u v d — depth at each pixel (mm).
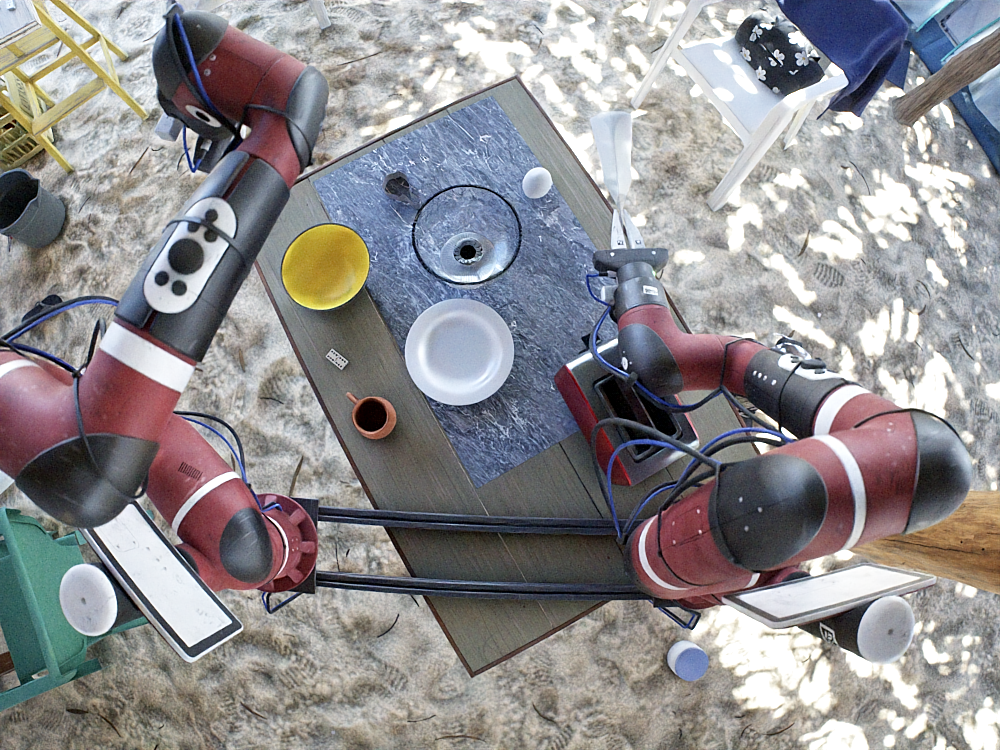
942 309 2038
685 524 544
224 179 440
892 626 502
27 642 1363
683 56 1727
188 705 1737
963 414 1963
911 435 407
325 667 1782
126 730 1707
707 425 1186
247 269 478
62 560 1286
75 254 2018
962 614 1823
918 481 382
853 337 2007
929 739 1739
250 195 449
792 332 2000
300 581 1074
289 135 467
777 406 629
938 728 1746
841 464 394
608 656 1805
